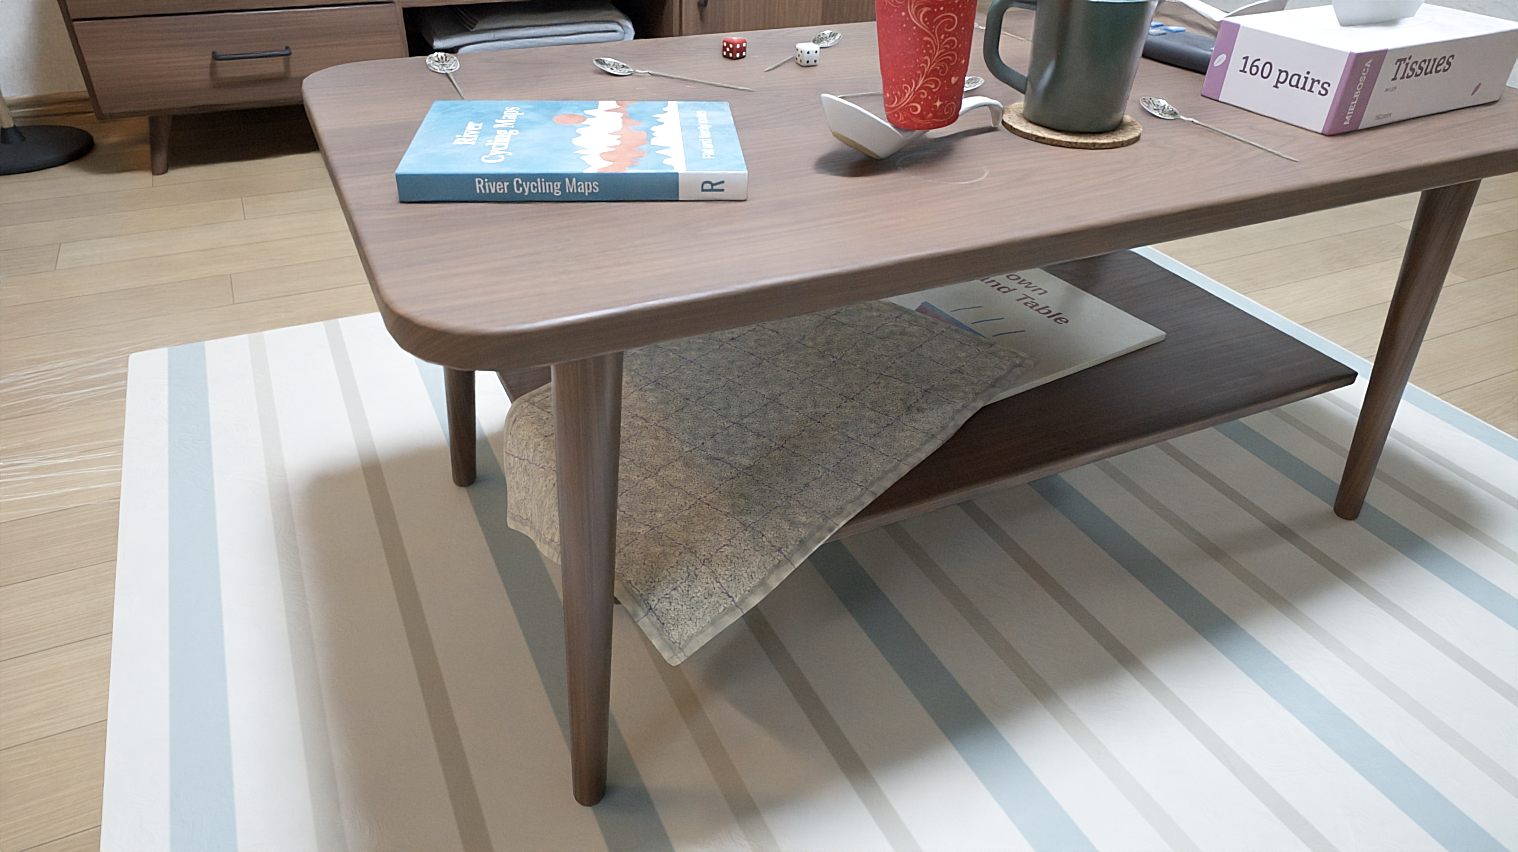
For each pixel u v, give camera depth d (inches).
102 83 61.81
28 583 35.10
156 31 61.64
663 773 29.19
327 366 47.44
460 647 32.99
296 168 69.59
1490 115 31.23
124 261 56.57
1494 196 72.70
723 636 33.79
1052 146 27.30
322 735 29.91
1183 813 28.63
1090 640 34.18
